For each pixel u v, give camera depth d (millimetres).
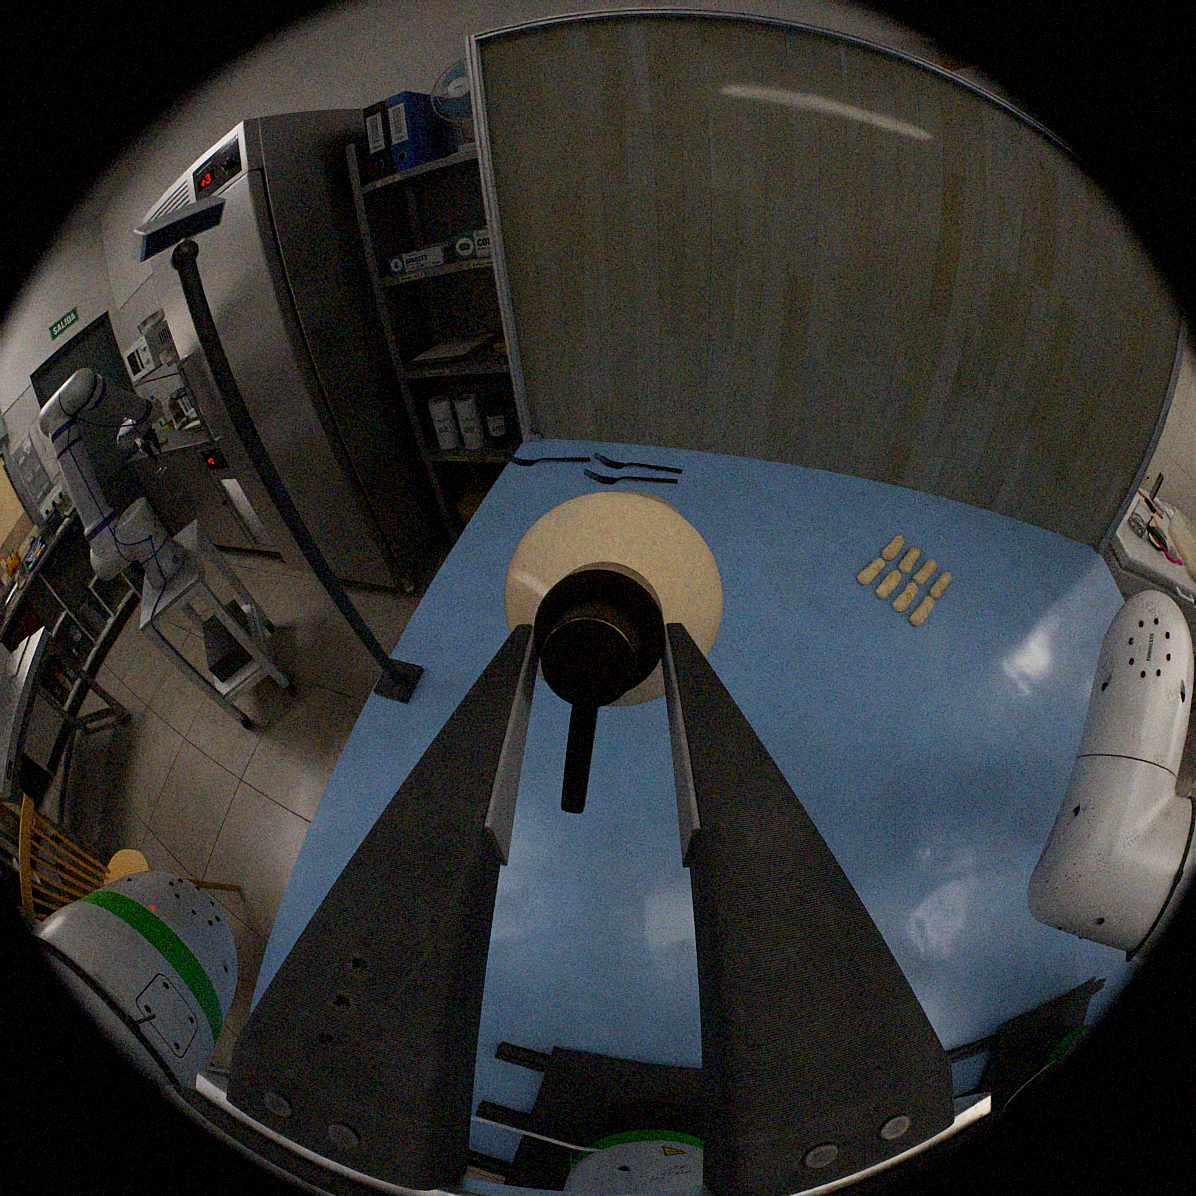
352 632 1814
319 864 455
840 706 564
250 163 487
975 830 411
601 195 584
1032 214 282
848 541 766
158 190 750
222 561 1482
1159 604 115
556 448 1008
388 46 514
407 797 69
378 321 1284
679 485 889
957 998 264
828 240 544
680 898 431
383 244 1149
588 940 406
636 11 230
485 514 870
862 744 524
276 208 671
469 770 75
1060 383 509
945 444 753
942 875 386
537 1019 343
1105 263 226
